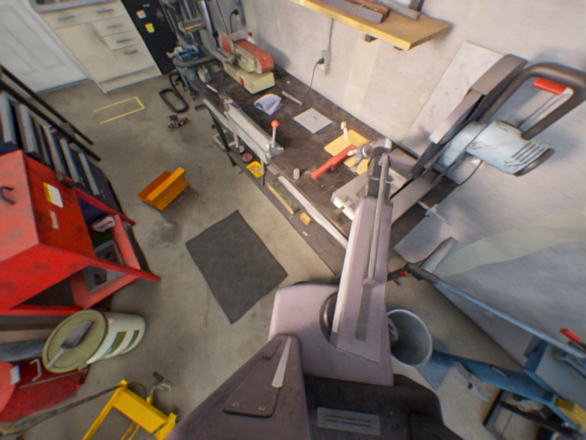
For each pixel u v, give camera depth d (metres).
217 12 1.858
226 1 1.658
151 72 3.119
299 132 1.183
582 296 0.867
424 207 0.861
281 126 1.209
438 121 0.909
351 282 0.437
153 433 0.965
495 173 0.857
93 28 2.460
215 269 1.656
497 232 0.988
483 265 1.154
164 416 1.128
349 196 0.801
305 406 0.141
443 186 0.967
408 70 0.895
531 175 0.771
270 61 1.240
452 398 1.271
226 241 1.782
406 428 0.428
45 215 0.970
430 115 0.921
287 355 0.260
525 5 0.578
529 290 1.029
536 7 0.567
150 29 2.747
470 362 1.021
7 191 0.965
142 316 1.483
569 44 0.559
